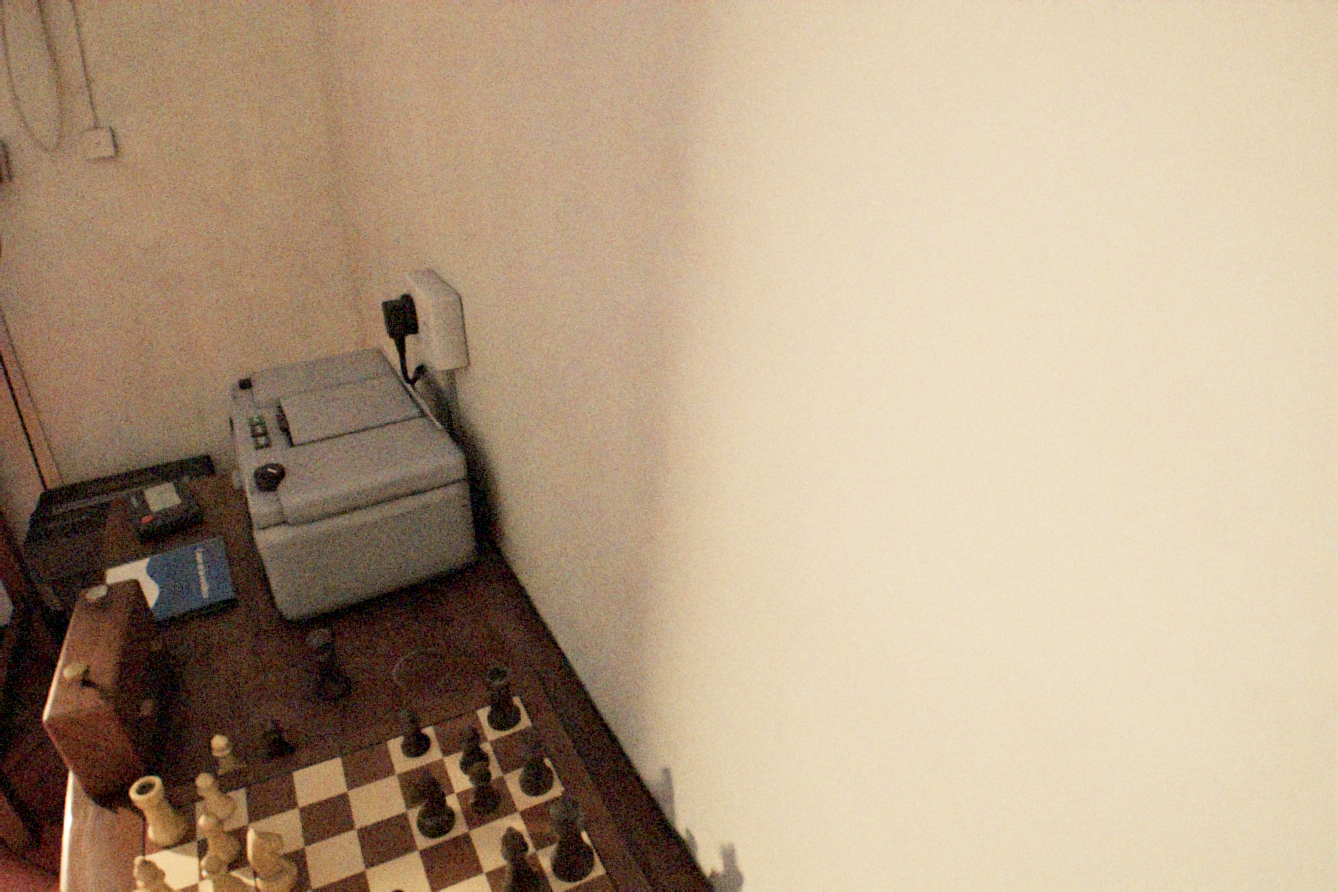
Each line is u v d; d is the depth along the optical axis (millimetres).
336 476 694
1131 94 157
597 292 439
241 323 1497
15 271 1253
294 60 1351
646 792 582
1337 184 126
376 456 727
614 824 524
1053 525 203
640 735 561
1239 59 135
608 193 396
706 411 358
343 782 548
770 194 278
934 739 266
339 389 869
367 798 537
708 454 366
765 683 369
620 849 507
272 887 461
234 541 844
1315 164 129
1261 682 159
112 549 823
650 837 531
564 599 659
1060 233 181
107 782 531
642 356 406
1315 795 151
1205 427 160
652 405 409
